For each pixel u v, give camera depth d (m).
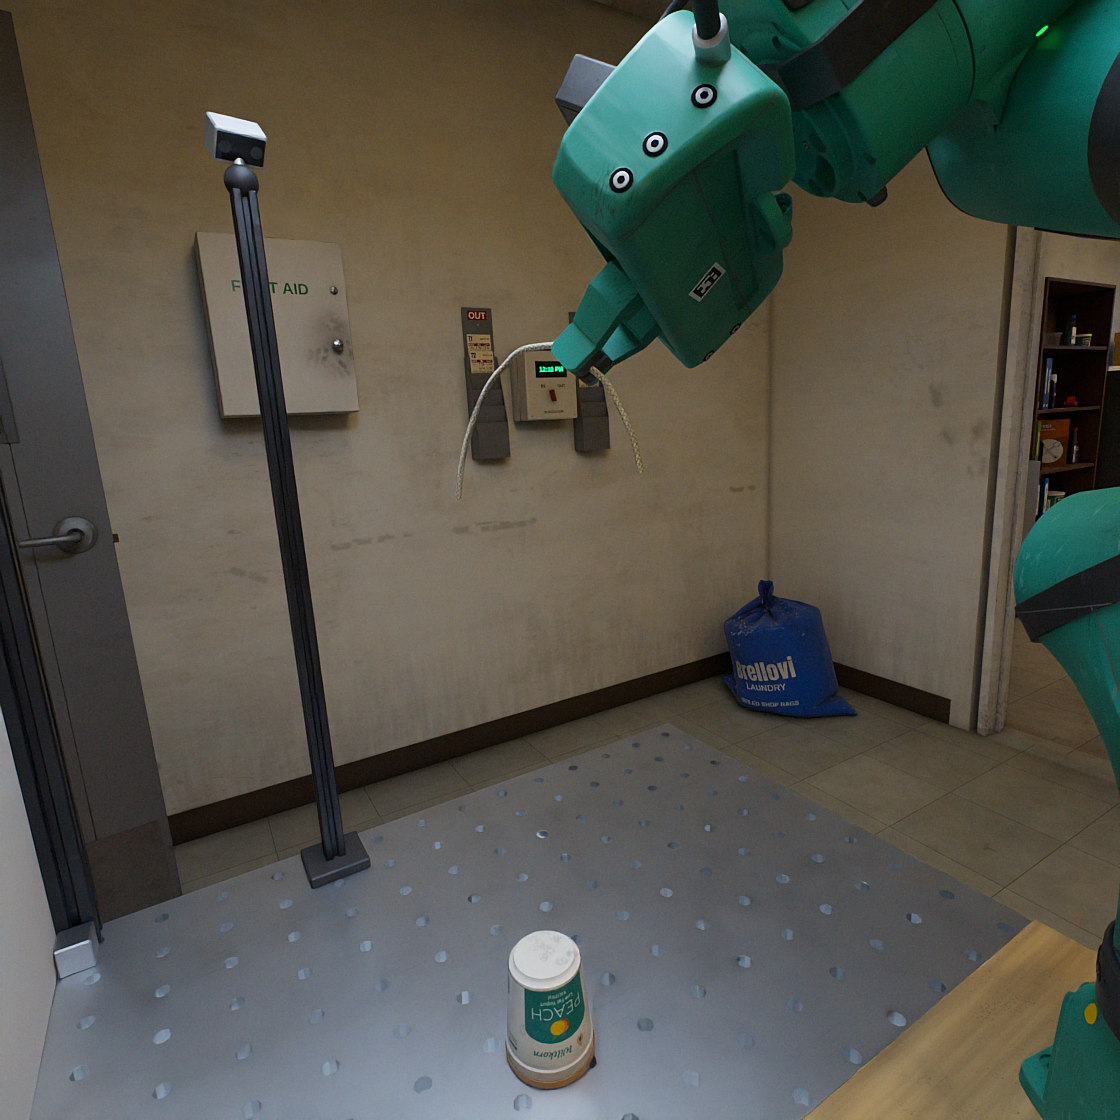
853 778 2.126
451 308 2.157
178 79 1.705
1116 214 0.255
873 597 2.646
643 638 2.782
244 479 1.921
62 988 0.557
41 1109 0.455
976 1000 0.483
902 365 2.402
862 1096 0.420
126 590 1.813
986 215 0.332
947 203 2.189
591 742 2.463
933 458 2.354
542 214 2.270
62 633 1.448
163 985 0.554
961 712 2.403
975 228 2.127
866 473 2.592
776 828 0.718
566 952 0.465
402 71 1.976
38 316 1.355
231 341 1.722
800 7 0.238
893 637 2.596
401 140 2.003
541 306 2.319
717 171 0.244
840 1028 0.482
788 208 0.336
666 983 0.528
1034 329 2.086
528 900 0.630
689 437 2.748
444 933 0.594
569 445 2.460
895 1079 0.430
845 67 0.242
